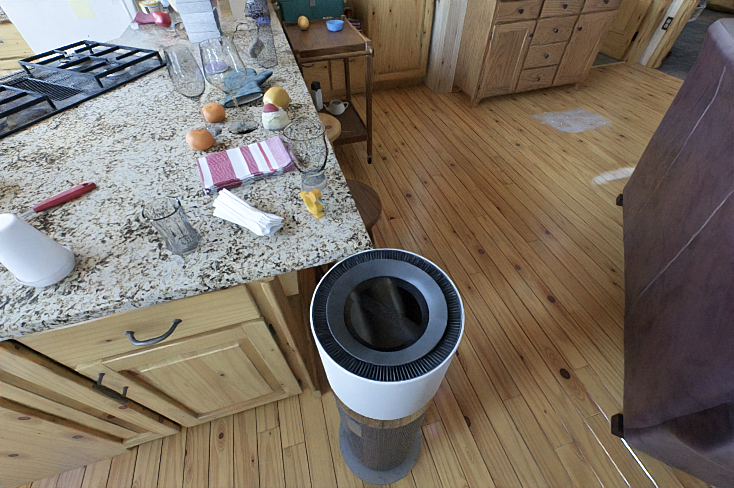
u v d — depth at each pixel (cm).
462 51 291.1
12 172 84.3
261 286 70.8
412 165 239.6
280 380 105.7
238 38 159.5
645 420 103.1
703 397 83.2
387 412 51.6
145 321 65.1
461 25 281.4
